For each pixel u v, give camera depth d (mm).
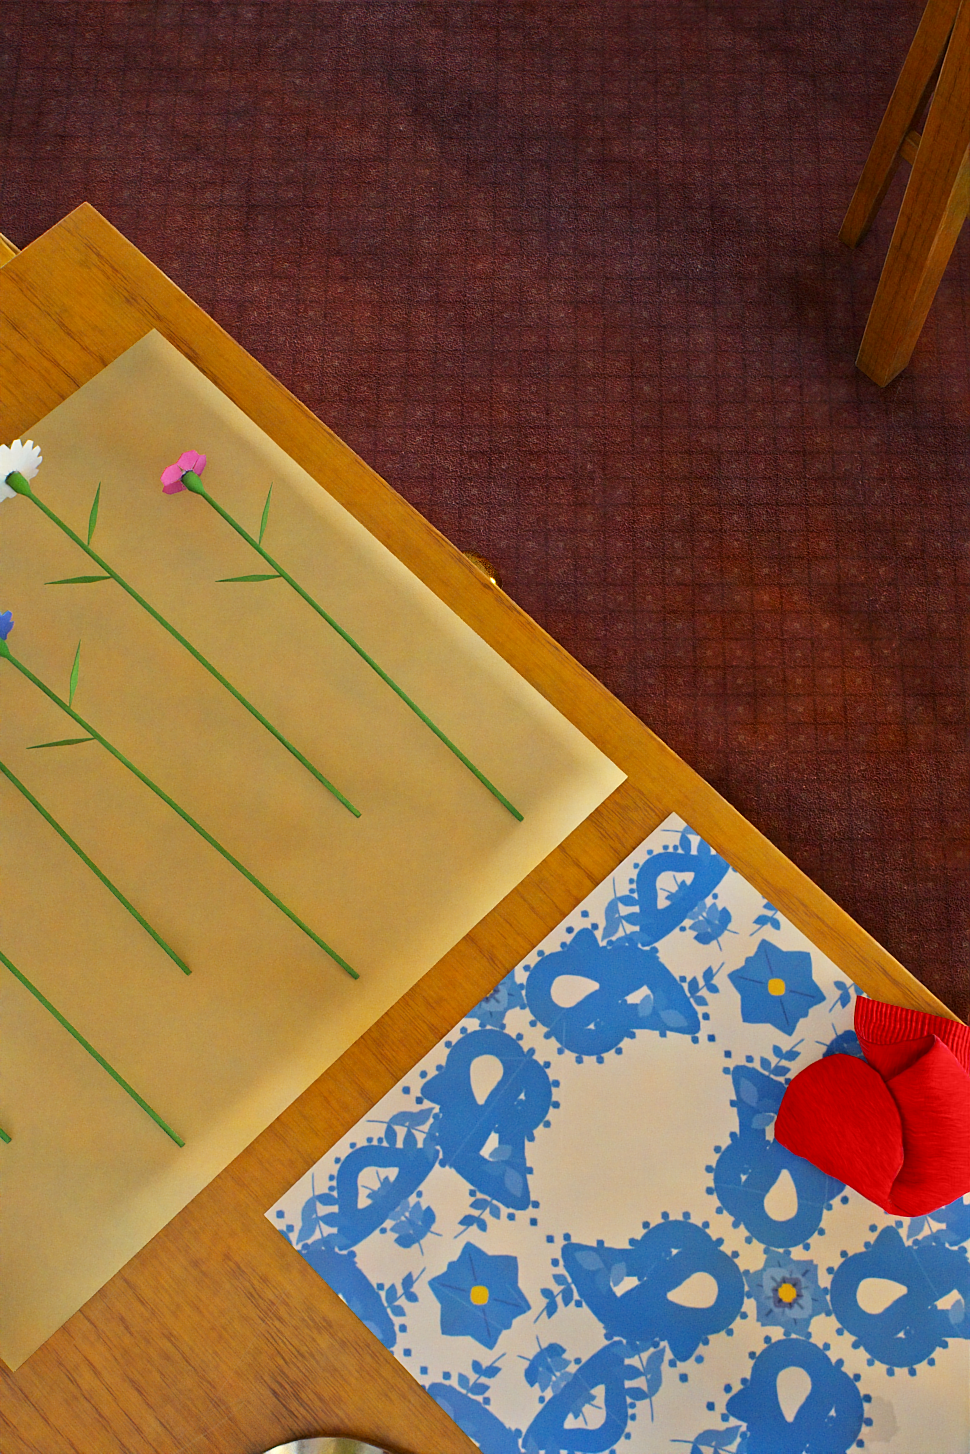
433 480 1632
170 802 610
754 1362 565
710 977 604
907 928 1508
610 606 1596
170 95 1759
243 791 622
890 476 1642
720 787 1544
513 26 1793
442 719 632
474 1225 577
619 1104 590
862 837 1533
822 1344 567
